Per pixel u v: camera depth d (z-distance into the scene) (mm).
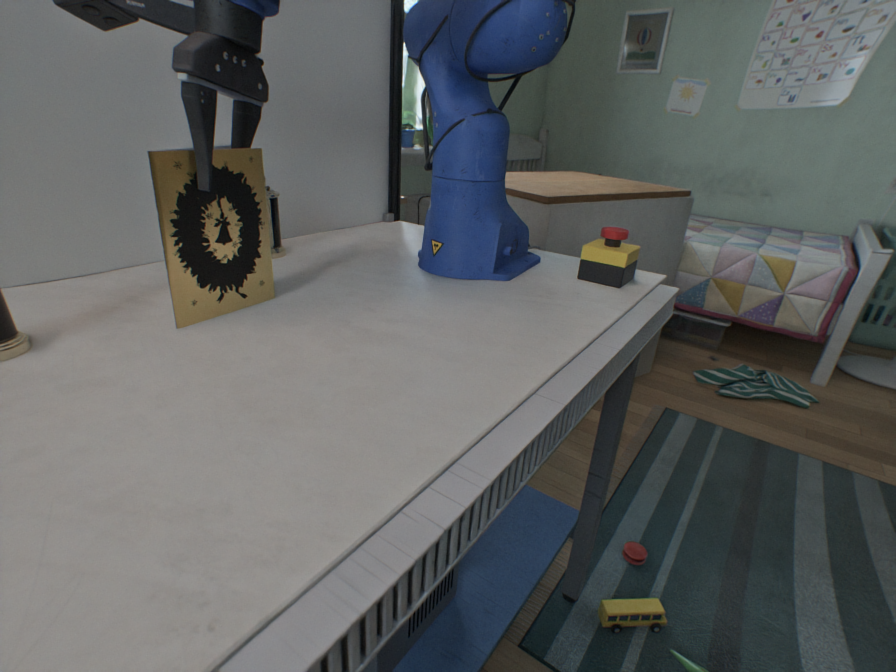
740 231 2678
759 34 2734
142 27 633
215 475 315
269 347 487
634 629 1036
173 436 349
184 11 464
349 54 902
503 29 579
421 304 624
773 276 2129
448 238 723
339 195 976
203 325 527
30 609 233
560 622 1043
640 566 1189
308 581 247
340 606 239
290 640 221
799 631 1075
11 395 386
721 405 1934
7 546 262
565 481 1471
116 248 676
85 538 264
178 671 206
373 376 444
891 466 1645
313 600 241
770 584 1165
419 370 460
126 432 349
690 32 2902
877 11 2536
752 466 1575
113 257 676
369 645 253
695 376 2119
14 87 565
